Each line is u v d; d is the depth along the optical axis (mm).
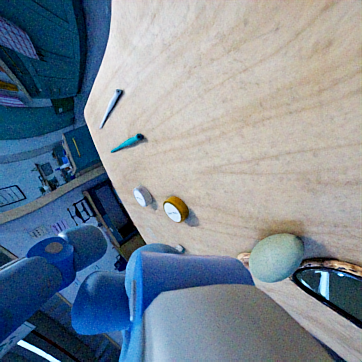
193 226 296
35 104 2760
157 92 196
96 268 2479
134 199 435
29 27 1357
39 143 3312
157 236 457
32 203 1399
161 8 128
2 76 2130
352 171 95
